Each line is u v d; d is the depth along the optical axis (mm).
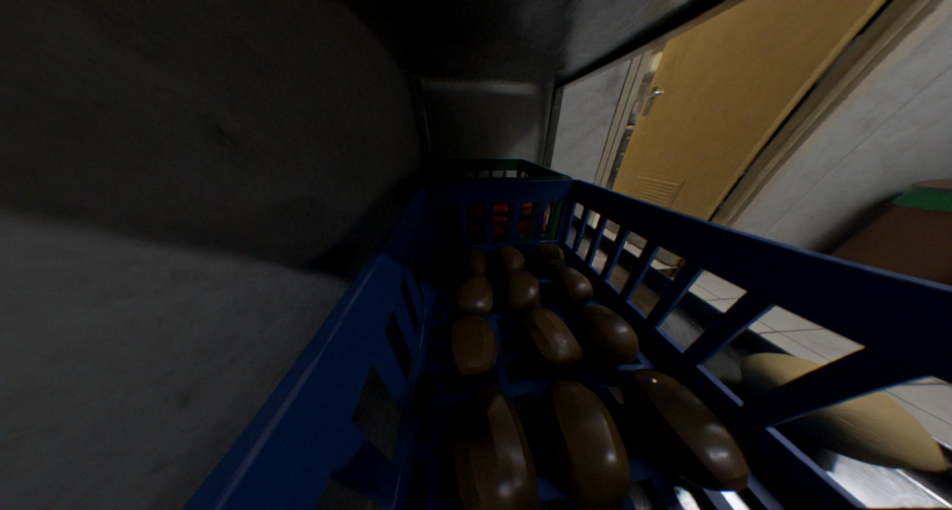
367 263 123
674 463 152
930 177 1140
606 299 322
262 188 138
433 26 315
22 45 78
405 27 321
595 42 366
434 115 686
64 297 76
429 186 339
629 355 218
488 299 277
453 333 217
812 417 171
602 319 235
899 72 840
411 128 585
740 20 1070
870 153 1015
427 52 408
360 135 278
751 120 1027
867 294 123
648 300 341
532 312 246
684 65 1291
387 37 355
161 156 98
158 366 92
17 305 71
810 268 138
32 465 73
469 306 265
